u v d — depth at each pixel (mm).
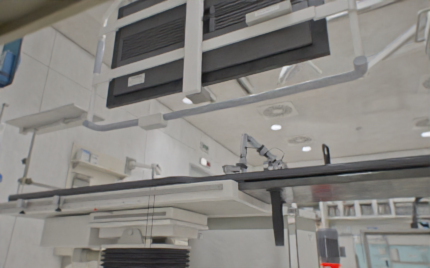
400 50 3178
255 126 6548
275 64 1555
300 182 1423
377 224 7556
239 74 1636
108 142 4342
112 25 2203
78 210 1955
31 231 3239
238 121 6320
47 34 3743
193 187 1534
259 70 1597
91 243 1983
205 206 1740
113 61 2130
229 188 1470
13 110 3253
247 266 2098
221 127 6629
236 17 1738
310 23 1537
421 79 4769
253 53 1612
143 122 1919
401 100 5406
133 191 1724
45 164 3477
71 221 2077
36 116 2414
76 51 4088
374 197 1631
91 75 4251
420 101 5431
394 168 1293
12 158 3174
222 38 1699
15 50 2124
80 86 4059
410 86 4975
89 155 3913
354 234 7703
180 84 1797
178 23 1933
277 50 1553
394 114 5919
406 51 3149
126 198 1730
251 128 6653
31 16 627
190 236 1901
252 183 1523
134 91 1950
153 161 5163
